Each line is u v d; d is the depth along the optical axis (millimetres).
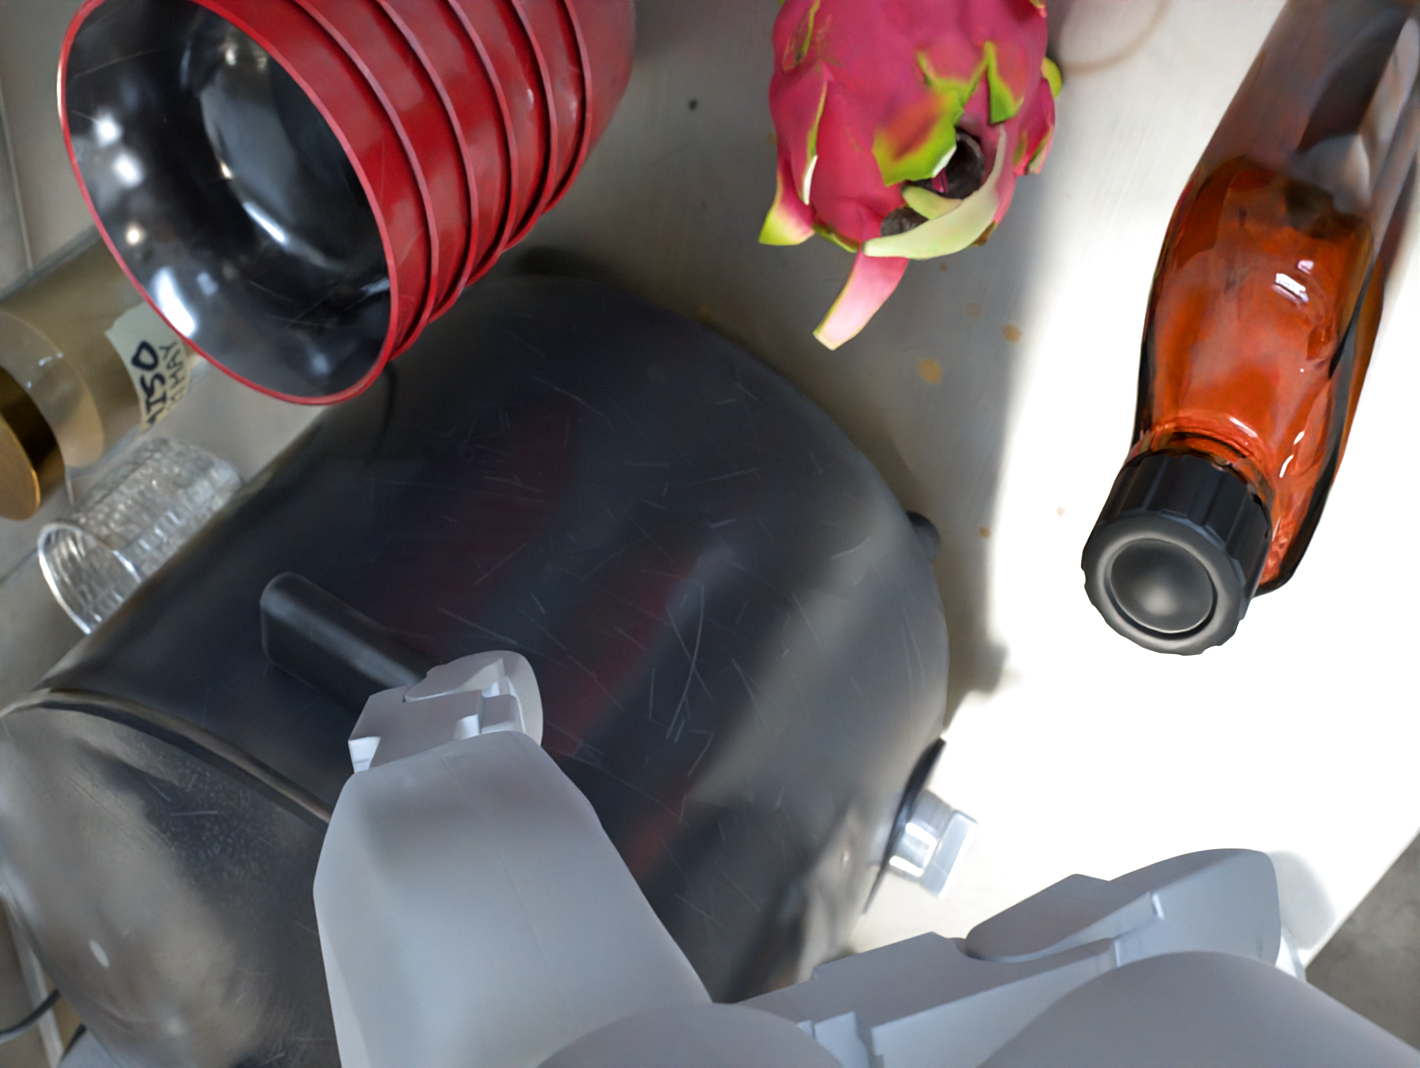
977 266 527
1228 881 228
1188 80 457
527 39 451
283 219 493
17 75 717
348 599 476
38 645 949
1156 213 485
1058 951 207
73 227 763
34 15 688
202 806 442
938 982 203
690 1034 160
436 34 422
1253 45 442
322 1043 460
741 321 591
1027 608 604
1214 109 458
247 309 483
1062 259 510
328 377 464
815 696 527
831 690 534
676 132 556
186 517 773
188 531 873
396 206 408
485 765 221
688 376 559
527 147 455
